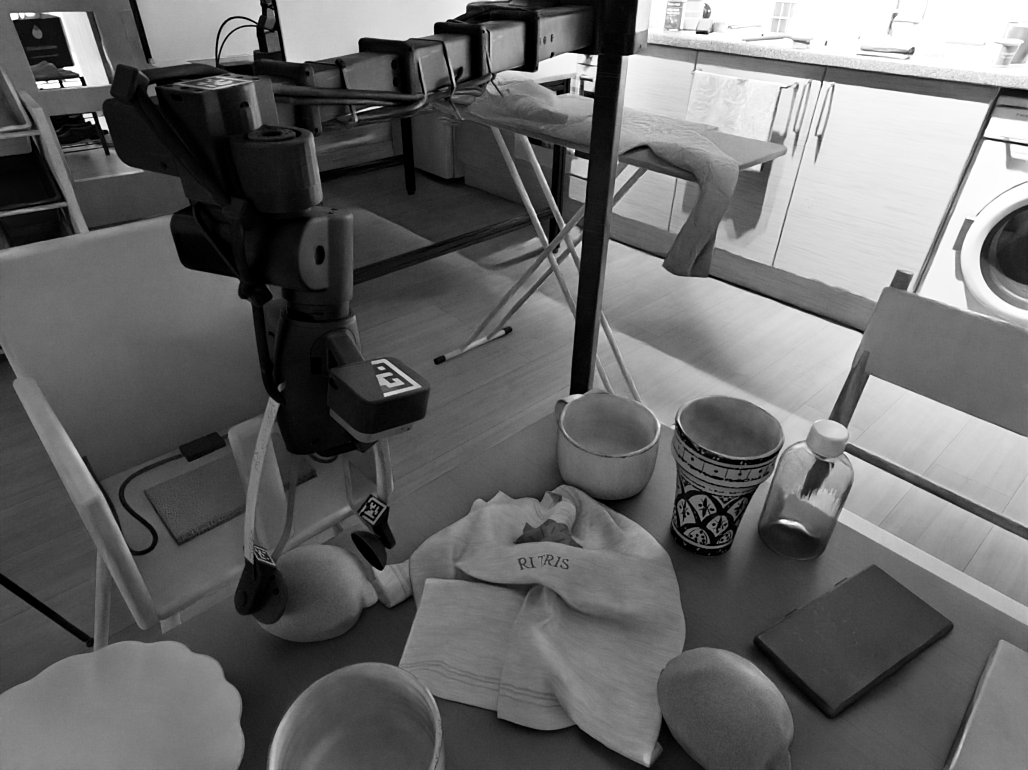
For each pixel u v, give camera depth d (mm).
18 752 452
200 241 395
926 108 2020
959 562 1562
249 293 390
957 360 871
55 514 1649
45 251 789
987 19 2281
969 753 444
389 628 541
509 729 474
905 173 2125
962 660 526
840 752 465
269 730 472
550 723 472
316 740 452
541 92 1626
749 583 584
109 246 832
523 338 2403
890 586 571
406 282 2779
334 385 402
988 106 1911
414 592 559
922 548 1595
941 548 1596
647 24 917
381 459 518
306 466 970
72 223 2086
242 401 1059
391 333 2420
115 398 920
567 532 581
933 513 1693
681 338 2418
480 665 512
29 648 1344
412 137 3925
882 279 2299
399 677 441
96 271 835
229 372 1021
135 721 469
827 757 462
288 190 358
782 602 568
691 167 1242
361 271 2343
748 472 528
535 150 3284
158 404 966
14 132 1828
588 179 1028
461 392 2111
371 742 459
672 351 2341
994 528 1654
